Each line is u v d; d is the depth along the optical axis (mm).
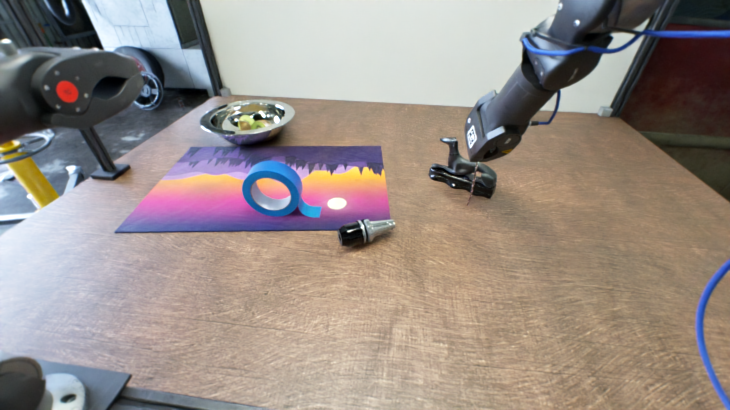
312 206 674
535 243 594
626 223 641
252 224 629
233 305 484
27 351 426
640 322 464
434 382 396
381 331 451
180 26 3291
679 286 516
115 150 2652
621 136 964
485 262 556
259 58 1156
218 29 1114
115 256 564
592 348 432
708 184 1362
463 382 396
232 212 659
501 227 630
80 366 375
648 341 440
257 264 550
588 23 318
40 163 2476
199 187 732
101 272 534
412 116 1083
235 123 987
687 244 593
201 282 519
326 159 838
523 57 425
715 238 607
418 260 559
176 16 3223
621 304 488
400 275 532
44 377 286
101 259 558
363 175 776
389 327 456
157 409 349
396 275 532
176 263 551
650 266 550
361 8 1016
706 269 545
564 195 717
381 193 716
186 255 566
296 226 625
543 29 382
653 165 826
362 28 1050
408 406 375
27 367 273
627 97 1041
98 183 749
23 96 266
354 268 544
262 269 541
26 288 508
